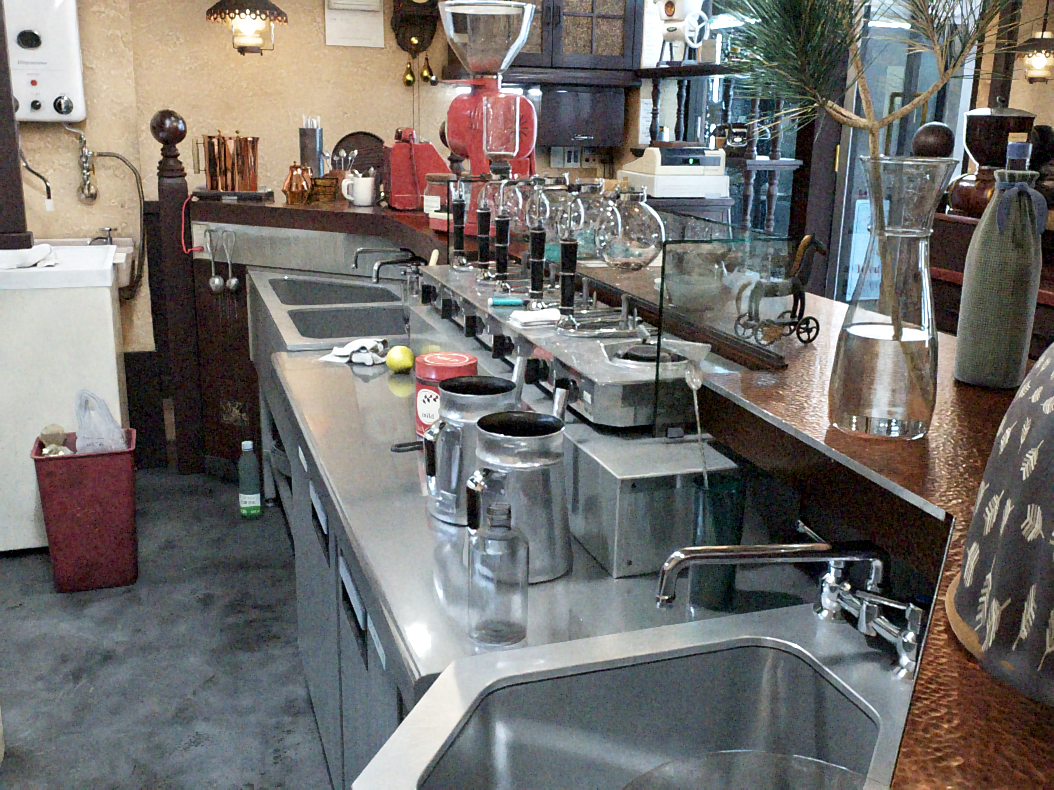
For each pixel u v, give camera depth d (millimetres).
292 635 2742
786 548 1056
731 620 1154
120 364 3340
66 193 3630
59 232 3657
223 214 3539
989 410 1230
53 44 3377
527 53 4718
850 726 1023
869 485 1018
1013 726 591
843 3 949
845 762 1033
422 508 1503
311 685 2222
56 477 2843
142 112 4558
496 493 1256
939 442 1105
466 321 1863
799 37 961
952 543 844
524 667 1048
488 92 2663
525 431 1344
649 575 1303
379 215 3286
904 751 566
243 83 4663
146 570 3101
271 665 2594
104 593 2951
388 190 3470
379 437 1819
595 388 1401
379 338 2506
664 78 4751
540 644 1129
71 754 2223
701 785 1146
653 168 4012
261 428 3520
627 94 5077
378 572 1295
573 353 1527
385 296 3227
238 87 4661
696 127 5043
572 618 1189
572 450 1396
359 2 4712
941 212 2926
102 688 2475
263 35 4639
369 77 4836
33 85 3381
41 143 3566
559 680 1053
